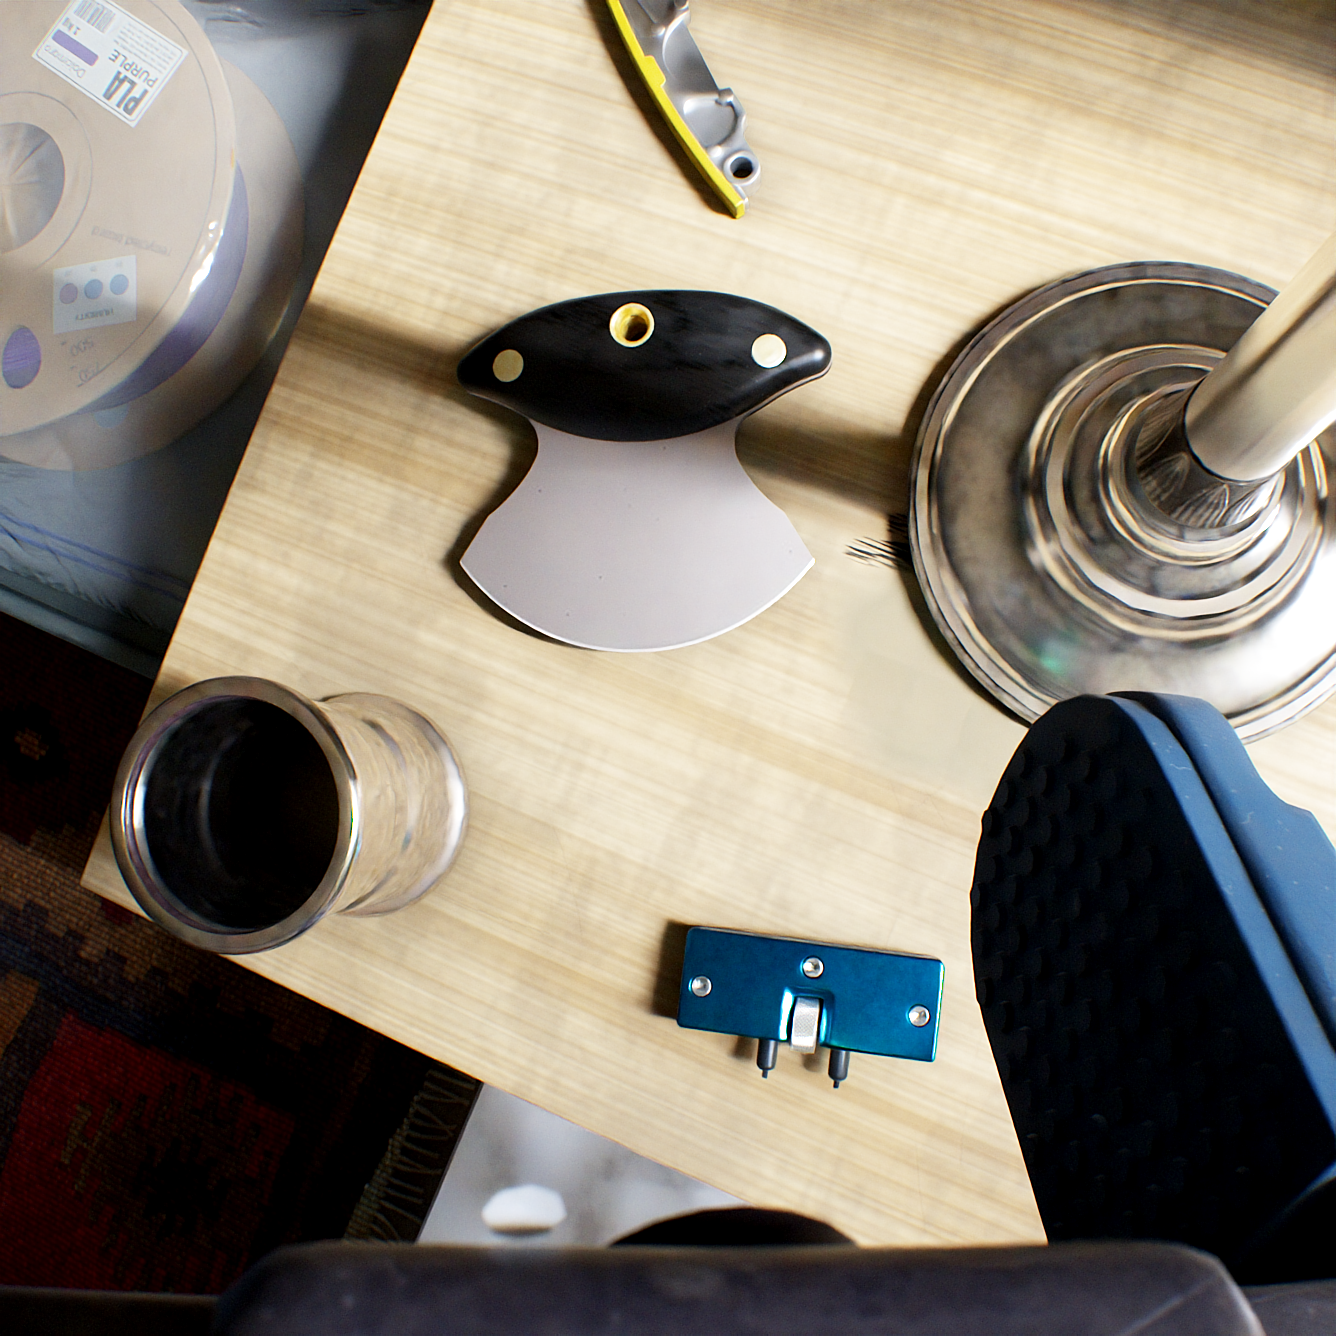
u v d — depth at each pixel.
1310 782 0.350
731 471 0.370
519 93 0.403
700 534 0.371
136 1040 1.347
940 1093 0.360
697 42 0.395
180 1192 1.328
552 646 0.387
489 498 0.394
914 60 0.384
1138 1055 0.102
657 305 0.369
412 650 0.394
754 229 0.388
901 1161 0.360
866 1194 0.361
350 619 0.398
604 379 0.369
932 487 0.362
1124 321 0.351
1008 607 0.351
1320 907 0.094
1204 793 0.102
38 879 1.379
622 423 0.370
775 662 0.377
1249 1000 0.090
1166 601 0.328
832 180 0.385
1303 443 0.241
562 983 0.379
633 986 0.376
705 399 0.365
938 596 0.362
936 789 0.367
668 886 0.376
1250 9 0.369
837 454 0.378
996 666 0.357
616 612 0.373
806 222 0.385
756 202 0.388
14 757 1.396
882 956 0.354
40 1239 1.349
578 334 0.372
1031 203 0.375
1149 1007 0.101
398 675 0.394
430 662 0.393
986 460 0.354
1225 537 0.306
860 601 0.373
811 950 0.357
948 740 0.366
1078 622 0.344
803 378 0.368
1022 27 0.379
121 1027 1.351
